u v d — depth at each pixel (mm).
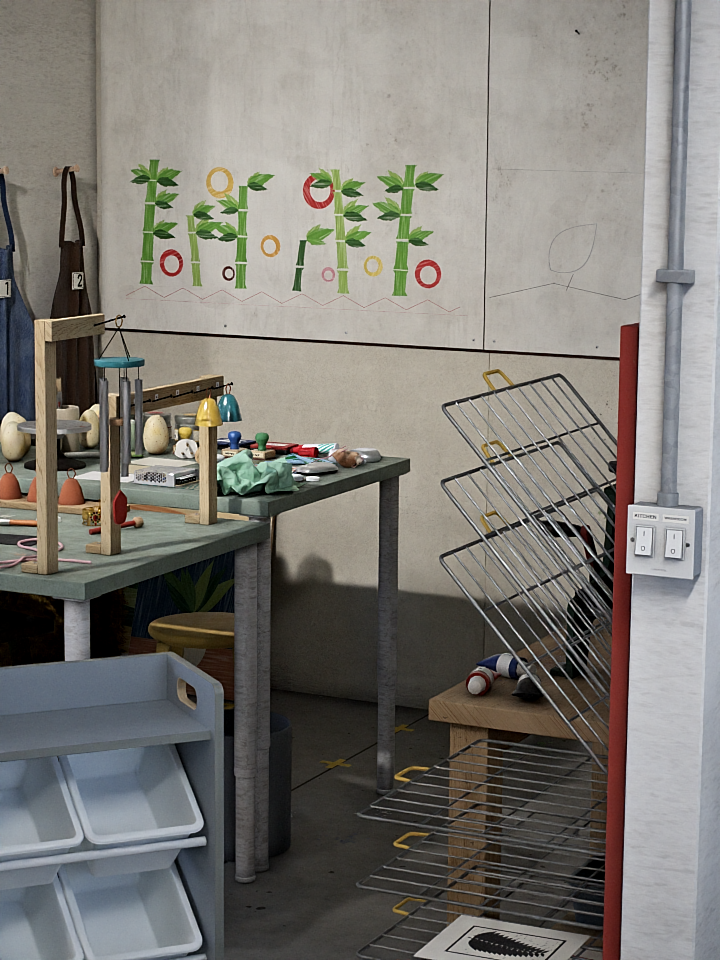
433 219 6397
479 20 6254
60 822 3723
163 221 6789
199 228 6737
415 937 4776
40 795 3805
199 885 3809
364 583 6661
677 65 2719
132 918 3935
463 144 6325
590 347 6240
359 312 6540
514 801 5739
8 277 6413
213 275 6738
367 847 5365
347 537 6665
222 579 6757
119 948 3879
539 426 6347
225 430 6800
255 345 6715
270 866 5221
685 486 2810
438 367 6460
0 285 6349
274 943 4733
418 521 6555
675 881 2888
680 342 2773
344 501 6653
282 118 6565
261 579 5069
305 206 6571
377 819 3199
